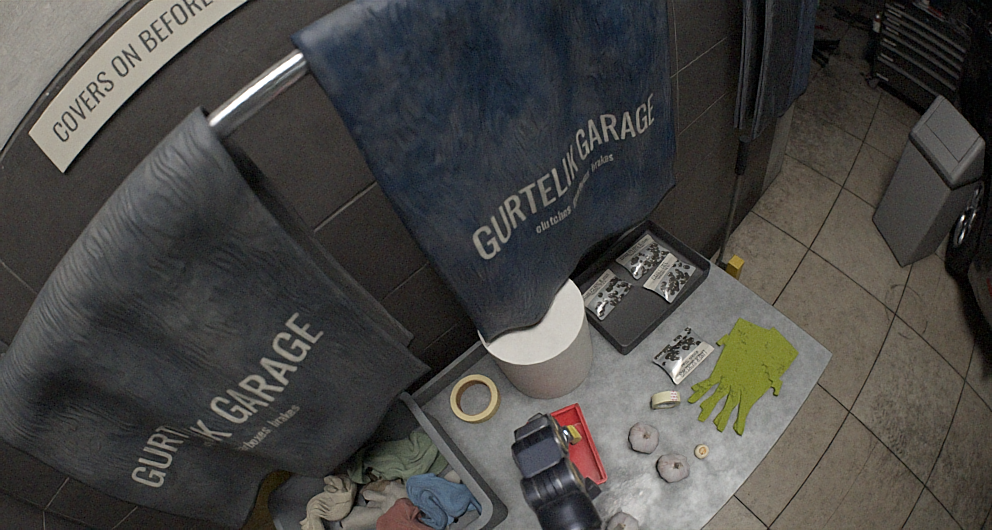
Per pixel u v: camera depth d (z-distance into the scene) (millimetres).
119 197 233
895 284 1260
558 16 377
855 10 2649
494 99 397
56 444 242
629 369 761
